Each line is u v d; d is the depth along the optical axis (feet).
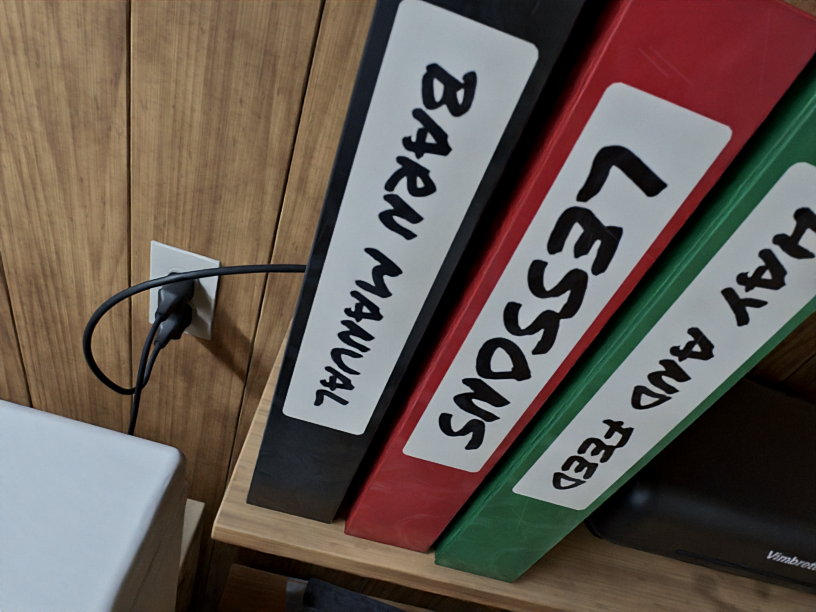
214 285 1.814
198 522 2.224
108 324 2.004
